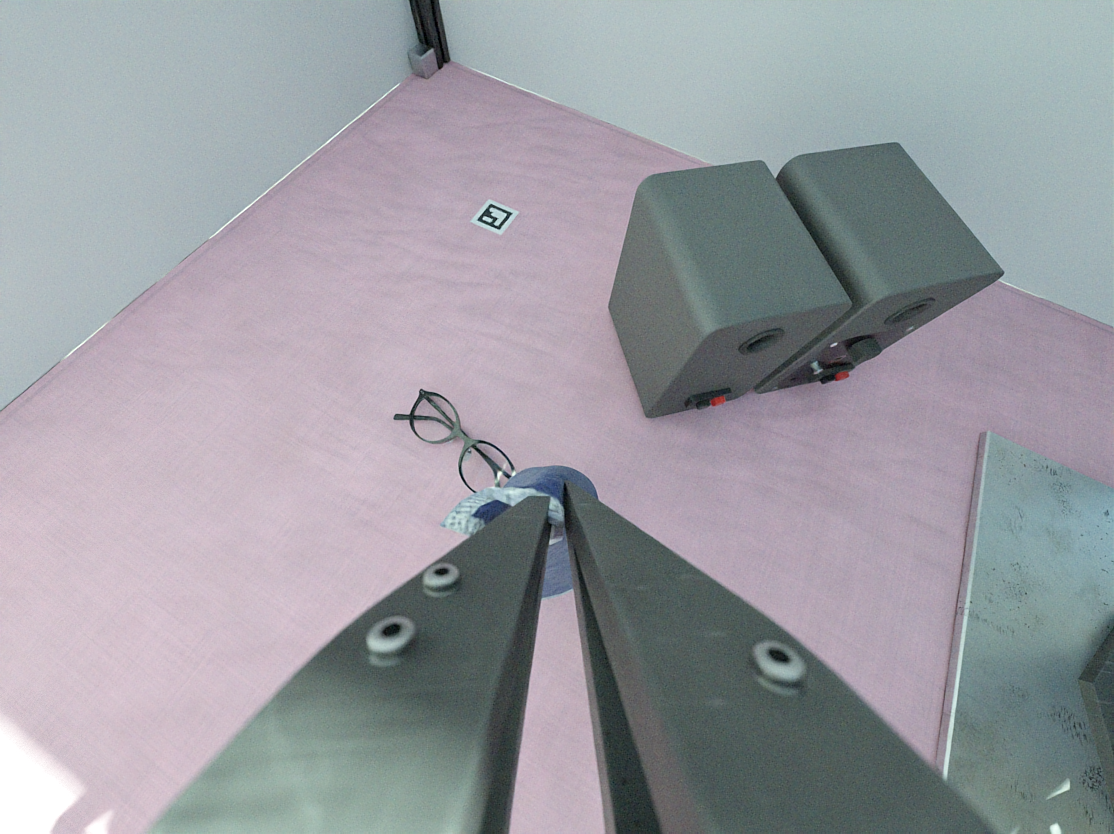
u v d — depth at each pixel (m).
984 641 0.301
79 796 0.251
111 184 0.339
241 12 0.361
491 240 0.442
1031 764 0.272
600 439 0.359
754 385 0.346
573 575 0.081
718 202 0.255
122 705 0.270
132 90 0.324
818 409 0.380
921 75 0.350
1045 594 0.316
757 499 0.344
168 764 0.260
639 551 0.059
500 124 0.518
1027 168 0.365
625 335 0.363
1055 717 0.284
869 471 0.359
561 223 0.456
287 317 0.393
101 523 0.314
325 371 0.372
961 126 0.364
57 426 0.341
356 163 0.479
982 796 0.265
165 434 0.343
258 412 0.354
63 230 0.327
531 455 0.350
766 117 0.435
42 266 0.326
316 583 0.304
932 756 0.280
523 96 0.542
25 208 0.303
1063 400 0.396
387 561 0.313
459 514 0.080
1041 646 0.301
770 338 0.255
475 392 0.371
